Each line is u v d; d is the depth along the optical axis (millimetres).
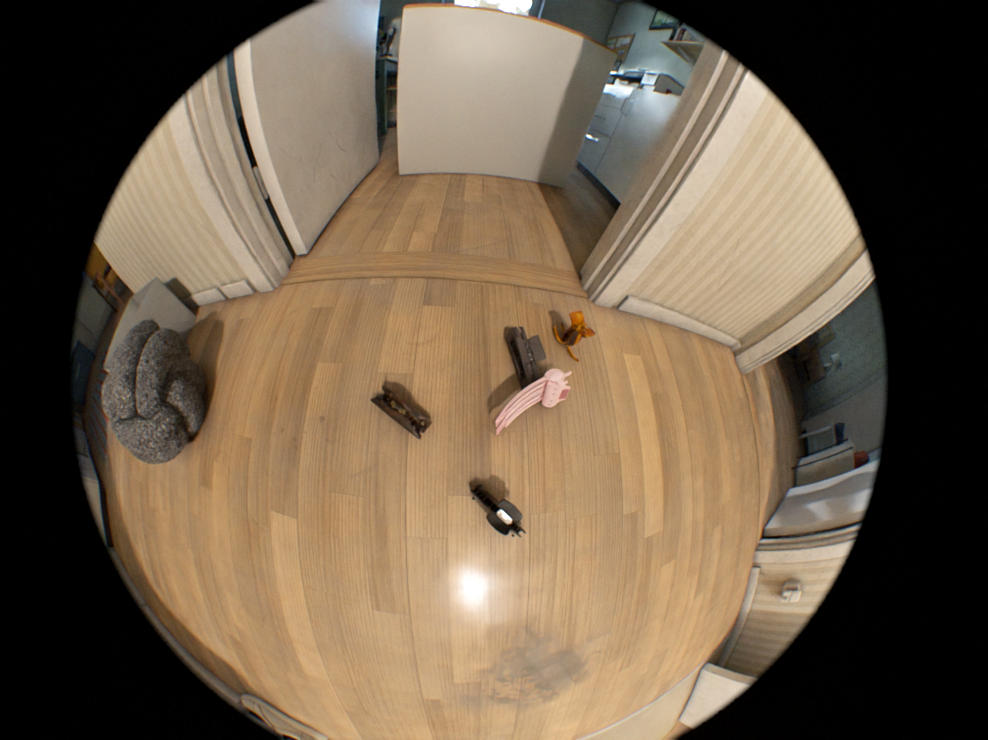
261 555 208
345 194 555
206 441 251
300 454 299
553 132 550
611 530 319
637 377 449
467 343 416
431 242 514
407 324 415
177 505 159
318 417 328
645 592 264
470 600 253
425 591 251
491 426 366
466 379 390
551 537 308
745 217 170
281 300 399
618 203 798
